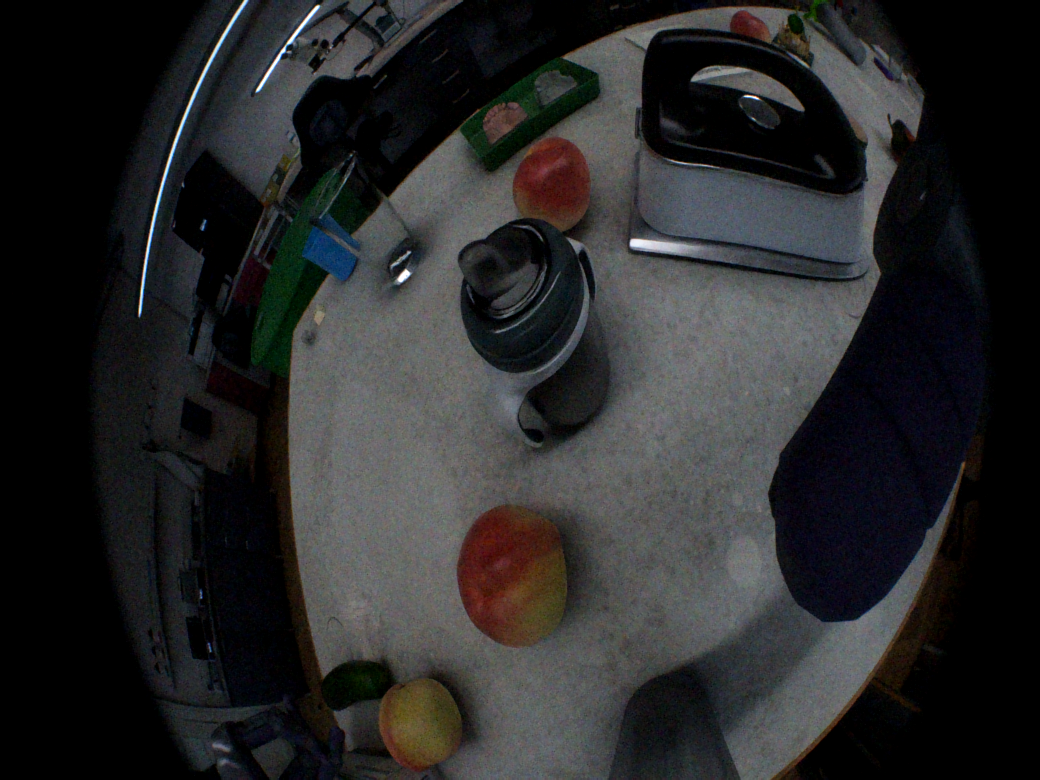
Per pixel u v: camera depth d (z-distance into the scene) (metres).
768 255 0.202
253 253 1.244
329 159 1.737
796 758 0.086
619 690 0.177
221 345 1.460
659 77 0.147
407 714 0.162
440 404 0.297
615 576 0.203
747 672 0.143
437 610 0.245
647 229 0.251
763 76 0.251
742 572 0.168
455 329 0.313
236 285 1.419
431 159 0.445
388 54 0.983
